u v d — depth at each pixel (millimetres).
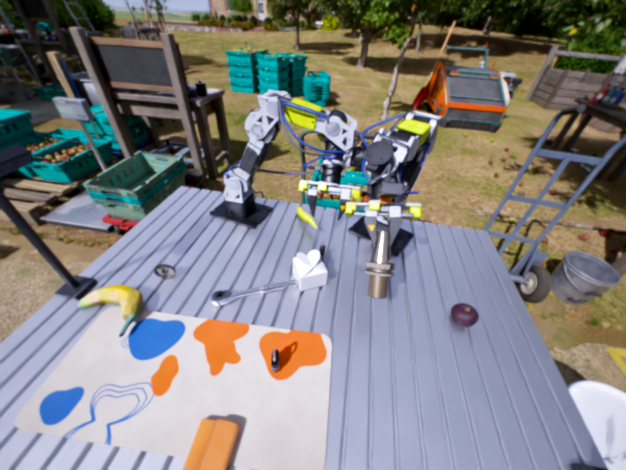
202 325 569
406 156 552
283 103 594
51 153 2391
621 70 4676
